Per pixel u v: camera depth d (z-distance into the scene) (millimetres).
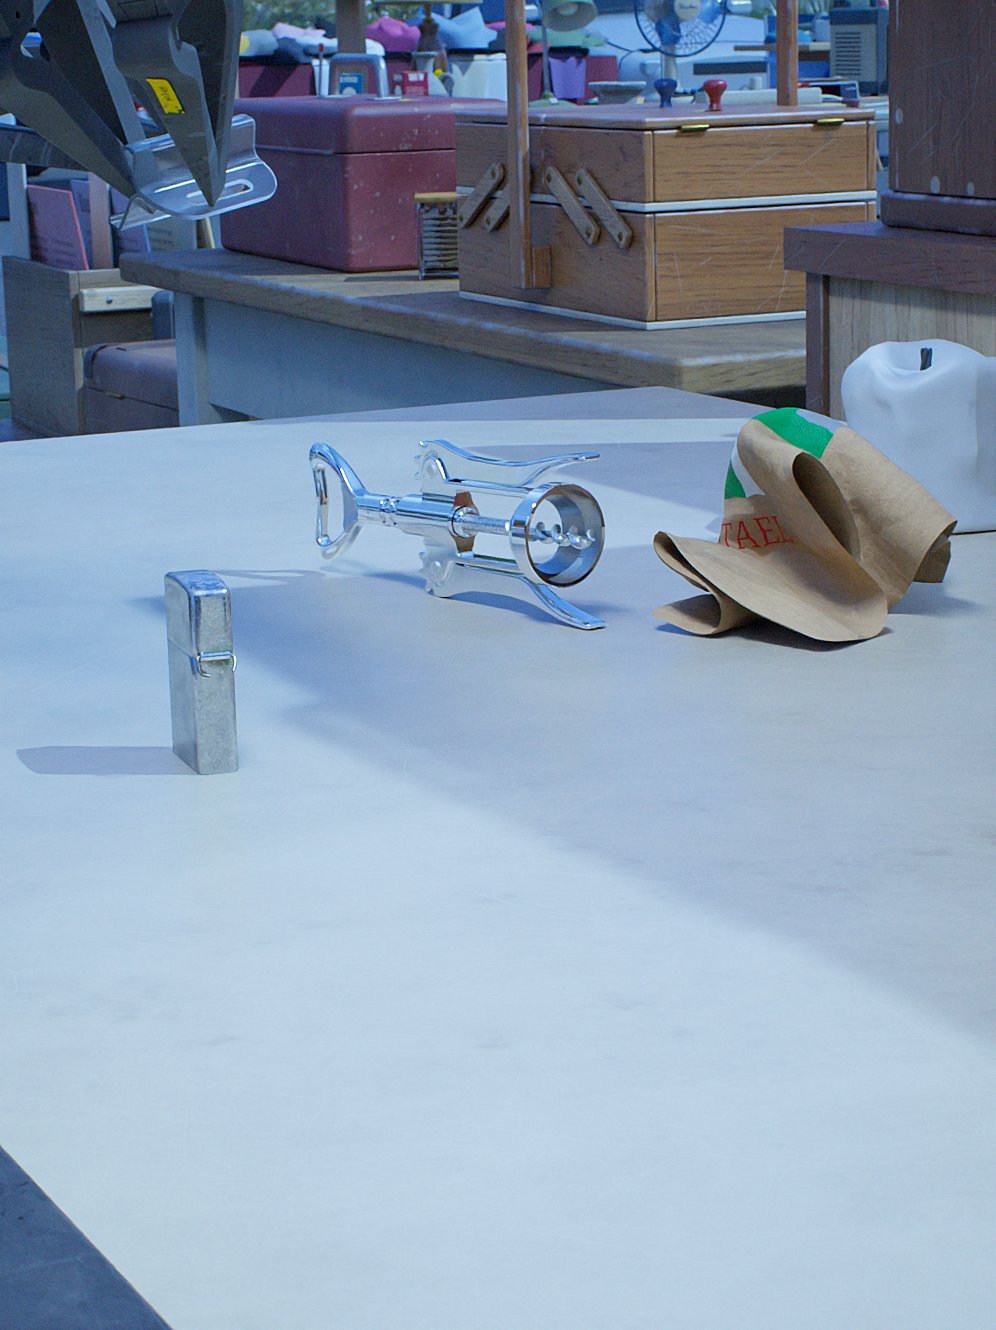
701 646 1066
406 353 2548
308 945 733
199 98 895
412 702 991
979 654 1040
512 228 2296
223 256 2980
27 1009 691
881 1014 671
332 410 2718
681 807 851
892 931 731
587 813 847
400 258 2743
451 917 752
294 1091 633
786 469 1065
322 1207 570
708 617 1095
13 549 1305
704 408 1707
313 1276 539
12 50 896
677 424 1644
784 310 2211
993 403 1270
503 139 2351
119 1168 593
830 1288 528
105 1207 573
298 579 1216
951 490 1270
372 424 1678
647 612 1129
